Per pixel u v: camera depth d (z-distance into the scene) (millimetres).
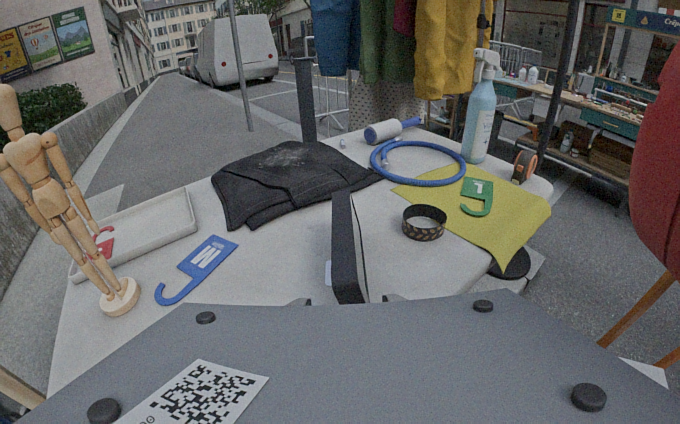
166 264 352
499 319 62
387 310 76
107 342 237
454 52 833
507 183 502
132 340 54
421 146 671
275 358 53
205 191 527
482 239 368
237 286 321
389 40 876
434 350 53
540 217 420
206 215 454
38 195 168
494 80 1999
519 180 494
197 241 395
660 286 427
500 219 406
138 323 265
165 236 380
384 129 666
